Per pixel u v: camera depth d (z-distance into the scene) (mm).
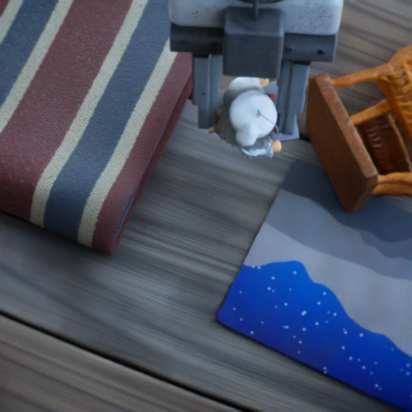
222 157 702
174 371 650
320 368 646
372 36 735
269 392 644
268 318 659
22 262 677
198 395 647
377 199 687
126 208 673
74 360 654
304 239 677
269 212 684
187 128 710
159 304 666
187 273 673
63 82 702
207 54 506
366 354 649
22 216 668
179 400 644
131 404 643
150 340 657
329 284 666
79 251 679
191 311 664
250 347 655
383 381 642
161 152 699
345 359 648
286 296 664
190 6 464
